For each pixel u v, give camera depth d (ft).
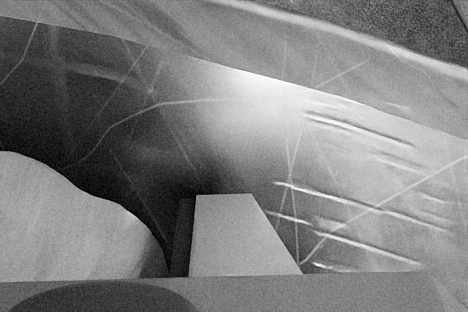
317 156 0.521
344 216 0.526
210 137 0.518
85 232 0.432
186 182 0.521
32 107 0.513
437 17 2.976
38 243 0.413
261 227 0.419
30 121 0.514
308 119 0.518
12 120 0.514
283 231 0.527
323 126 0.518
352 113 0.518
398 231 0.528
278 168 0.521
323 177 0.523
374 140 0.520
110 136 0.517
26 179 0.429
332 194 0.524
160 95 0.514
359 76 0.518
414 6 2.969
